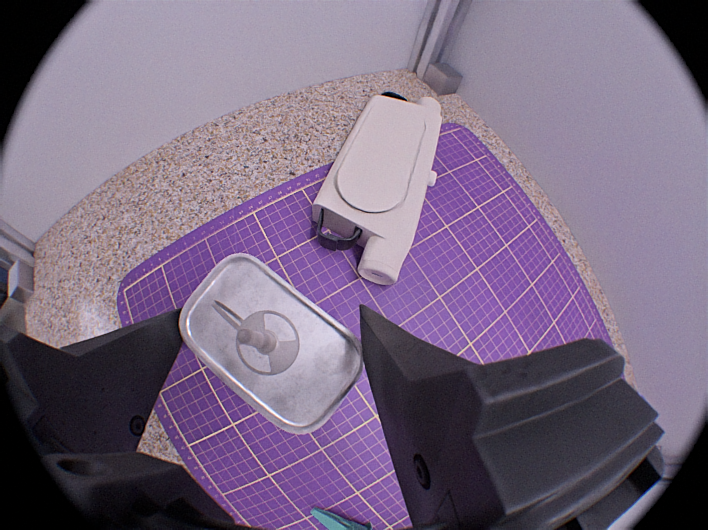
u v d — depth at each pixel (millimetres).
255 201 234
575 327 238
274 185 245
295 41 230
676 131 101
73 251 185
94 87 124
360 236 227
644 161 154
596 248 258
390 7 232
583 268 271
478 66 282
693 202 110
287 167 254
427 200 260
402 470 54
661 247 166
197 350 90
